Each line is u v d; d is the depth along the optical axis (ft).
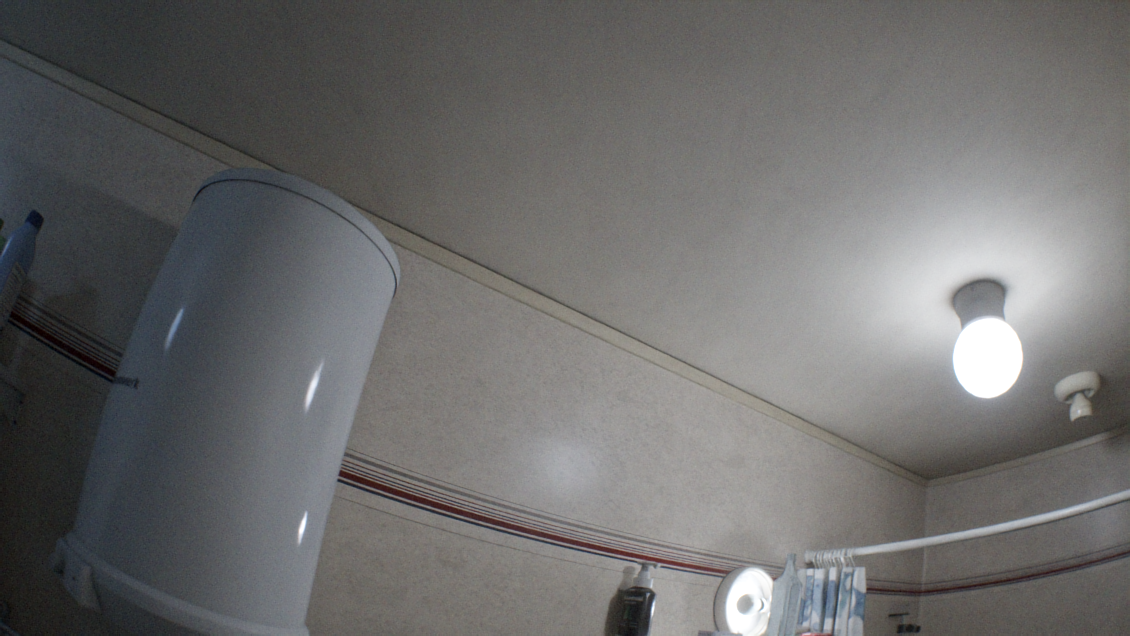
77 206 2.505
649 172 2.944
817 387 4.824
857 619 4.188
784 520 5.012
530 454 3.824
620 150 2.841
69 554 1.399
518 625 3.371
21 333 2.125
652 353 4.628
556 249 3.697
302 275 2.149
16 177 2.229
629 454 4.267
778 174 2.768
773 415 5.270
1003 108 1.992
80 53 2.388
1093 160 1.992
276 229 2.129
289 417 2.004
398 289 3.655
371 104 2.778
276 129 3.013
